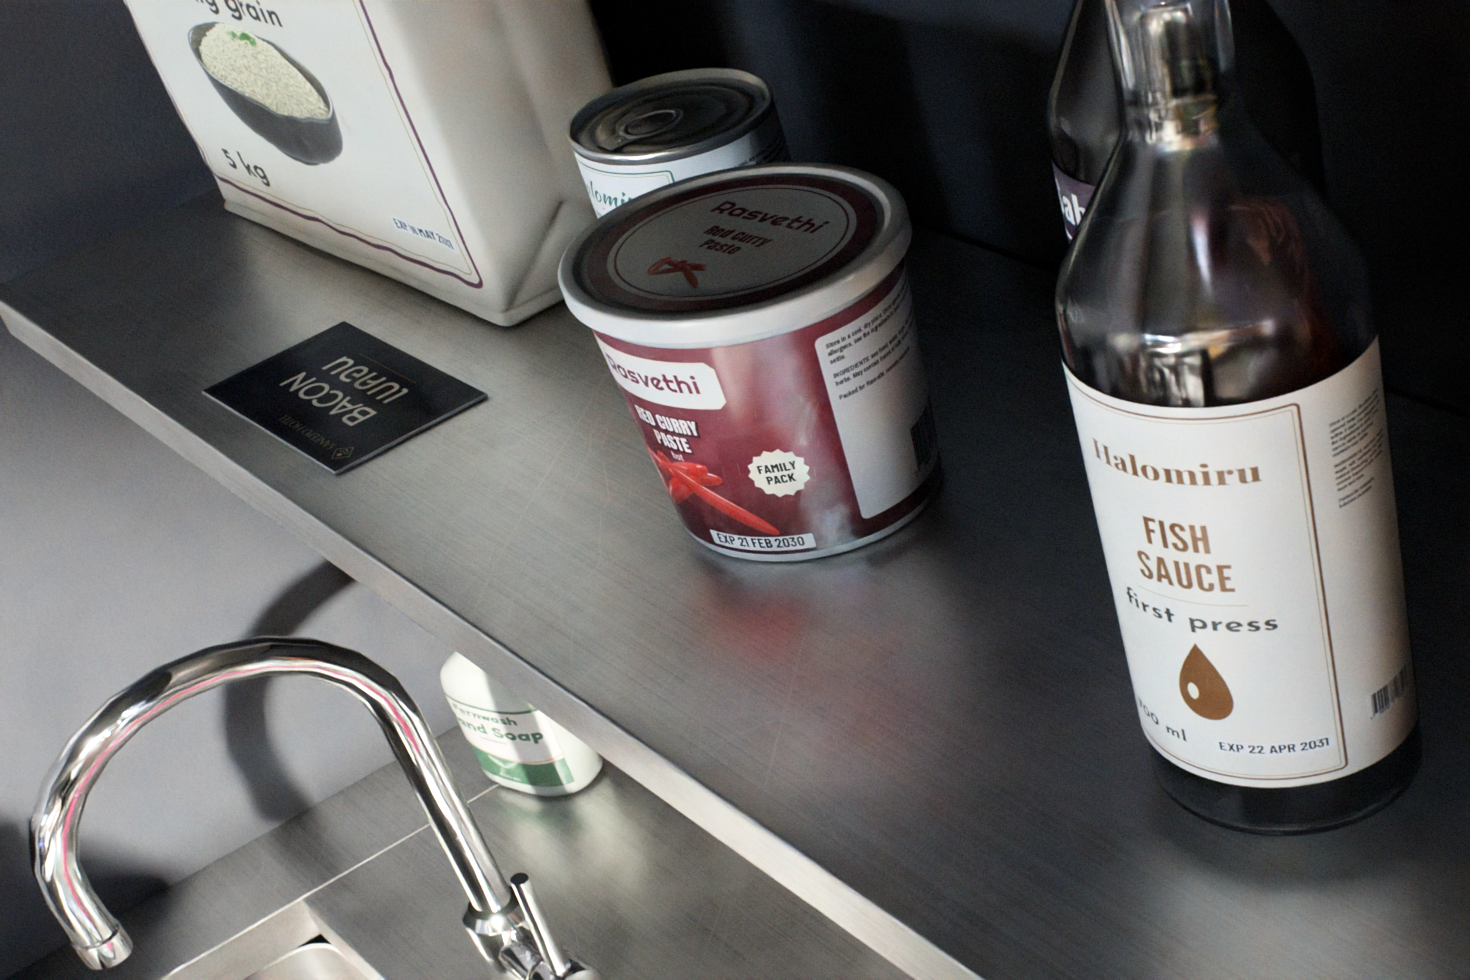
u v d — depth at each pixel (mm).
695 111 850
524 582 793
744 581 765
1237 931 588
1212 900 599
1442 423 753
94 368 1012
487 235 922
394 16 857
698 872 1410
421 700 1562
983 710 683
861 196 740
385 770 1563
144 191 1293
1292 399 514
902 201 729
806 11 926
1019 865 625
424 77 874
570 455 857
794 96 974
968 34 849
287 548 1449
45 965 1472
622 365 732
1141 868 614
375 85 890
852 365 719
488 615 781
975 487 781
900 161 939
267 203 1067
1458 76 671
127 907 1500
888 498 758
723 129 831
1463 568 689
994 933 606
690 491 762
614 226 763
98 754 1108
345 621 1498
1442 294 732
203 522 1407
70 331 1045
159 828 1487
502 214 921
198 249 1090
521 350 935
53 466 1334
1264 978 573
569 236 945
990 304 882
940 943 607
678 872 1414
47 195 1262
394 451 889
